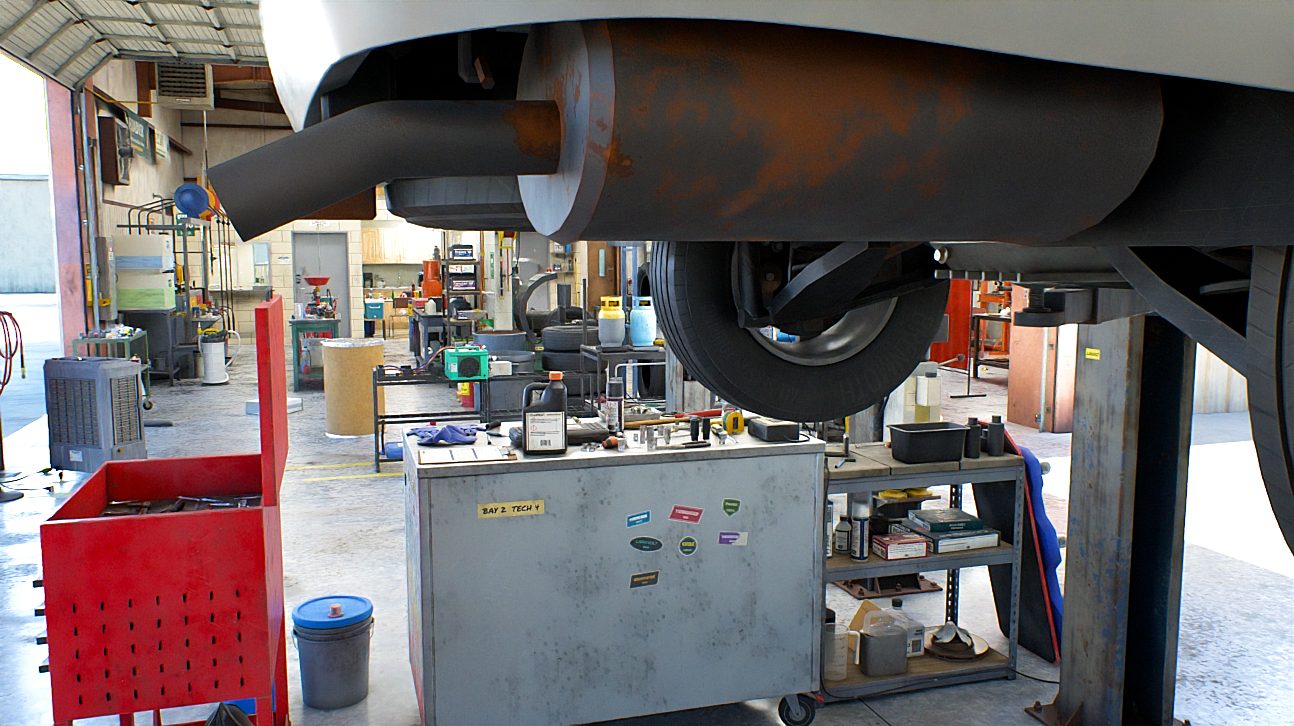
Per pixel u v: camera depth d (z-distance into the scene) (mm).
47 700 4073
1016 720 3899
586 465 3396
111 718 3918
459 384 12754
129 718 3302
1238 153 725
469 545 3315
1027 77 694
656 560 3515
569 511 3402
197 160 21372
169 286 13210
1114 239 840
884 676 4122
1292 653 4540
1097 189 743
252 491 3343
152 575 2582
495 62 726
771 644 3684
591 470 3409
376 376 8123
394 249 22238
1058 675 4308
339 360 9583
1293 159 686
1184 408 3615
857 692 4053
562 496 3389
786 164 659
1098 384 3662
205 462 3290
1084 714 3791
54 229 11446
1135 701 3818
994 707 4009
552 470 3369
